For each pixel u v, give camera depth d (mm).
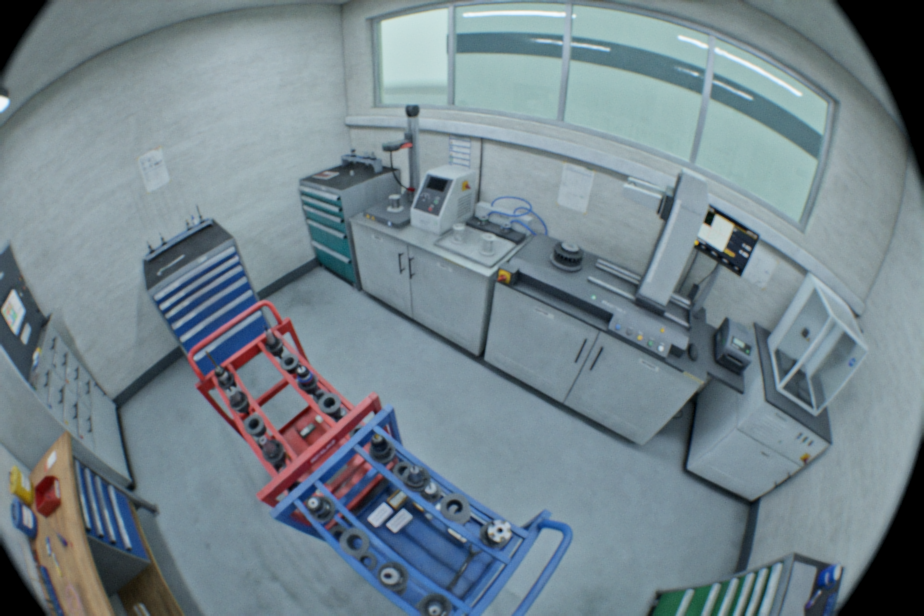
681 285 1576
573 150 1599
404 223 2143
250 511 1339
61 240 912
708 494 1288
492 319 1882
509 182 2053
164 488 1286
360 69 2217
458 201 2050
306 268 3106
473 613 528
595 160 1546
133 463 1335
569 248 1565
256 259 2563
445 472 1638
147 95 1093
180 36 1020
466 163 2182
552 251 1737
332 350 2332
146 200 1478
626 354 1372
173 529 1094
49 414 590
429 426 1869
